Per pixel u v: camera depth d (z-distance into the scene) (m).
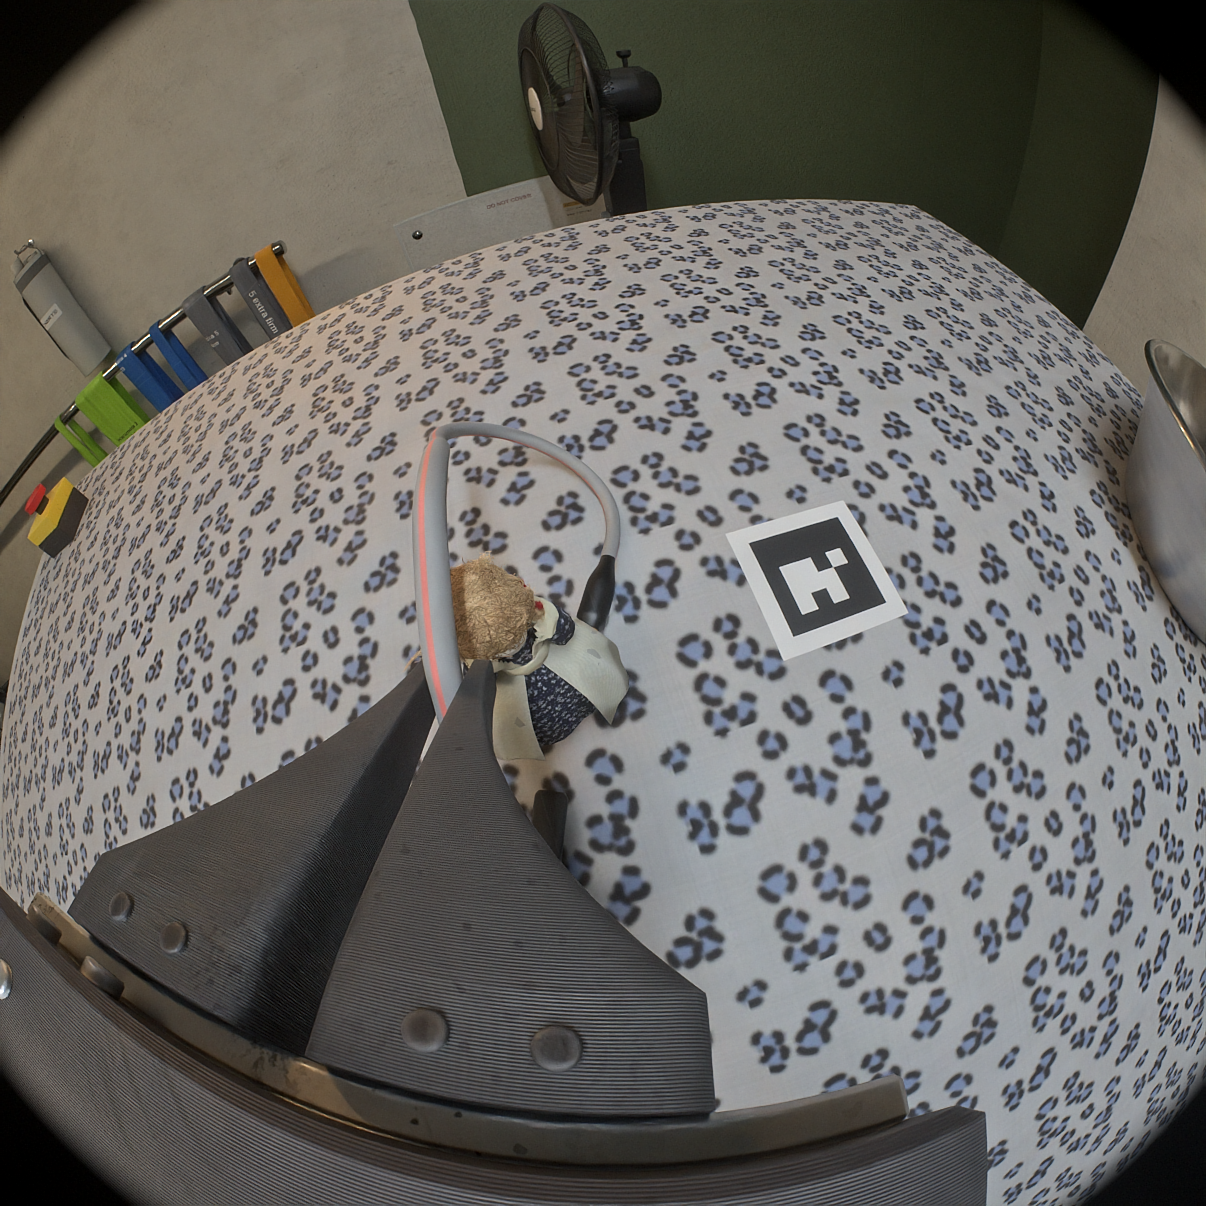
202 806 0.197
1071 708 0.166
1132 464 0.192
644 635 0.213
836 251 0.360
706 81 0.689
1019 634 0.187
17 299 0.380
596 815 0.182
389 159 0.708
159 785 0.204
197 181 0.521
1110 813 0.138
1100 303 0.585
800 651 0.201
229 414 0.363
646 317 0.322
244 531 0.281
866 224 0.396
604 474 0.256
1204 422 0.160
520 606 0.112
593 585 0.211
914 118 0.746
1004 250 1.173
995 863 0.145
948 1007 0.121
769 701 0.193
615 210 0.725
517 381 0.303
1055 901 0.129
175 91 0.285
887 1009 0.128
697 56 0.623
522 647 0.132
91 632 0.272
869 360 0.280
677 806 0.180
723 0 0.470
